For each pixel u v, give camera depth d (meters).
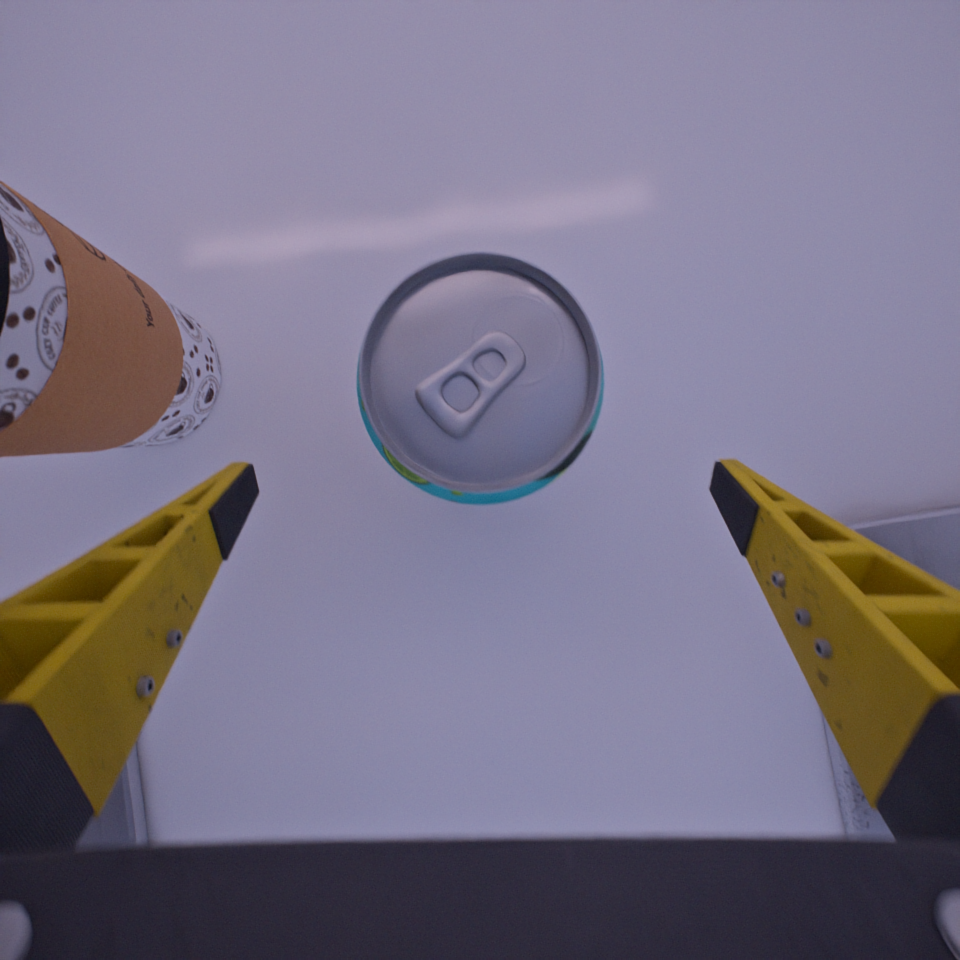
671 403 0.257
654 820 0.253
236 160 0.257
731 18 0.261
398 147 0.258
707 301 0.258
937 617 0.084
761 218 0.259
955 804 0.068
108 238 0.255
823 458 0.257
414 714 0.253
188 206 0.256
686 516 0.256
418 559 0.254
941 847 0.050
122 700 0.086
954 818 0.068
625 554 0.255
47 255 0.145
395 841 0.050
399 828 0.252
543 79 0.259
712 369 0.258
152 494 0.253
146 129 0.256
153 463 0.254
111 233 0.255
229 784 0.251
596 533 0.255
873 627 0.080
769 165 0.260
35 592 0.088
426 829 0.252
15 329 0.133
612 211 0.258
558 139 0.259
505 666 0.254
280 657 0.253
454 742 0.253
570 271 0.258
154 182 0.256
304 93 0.258
